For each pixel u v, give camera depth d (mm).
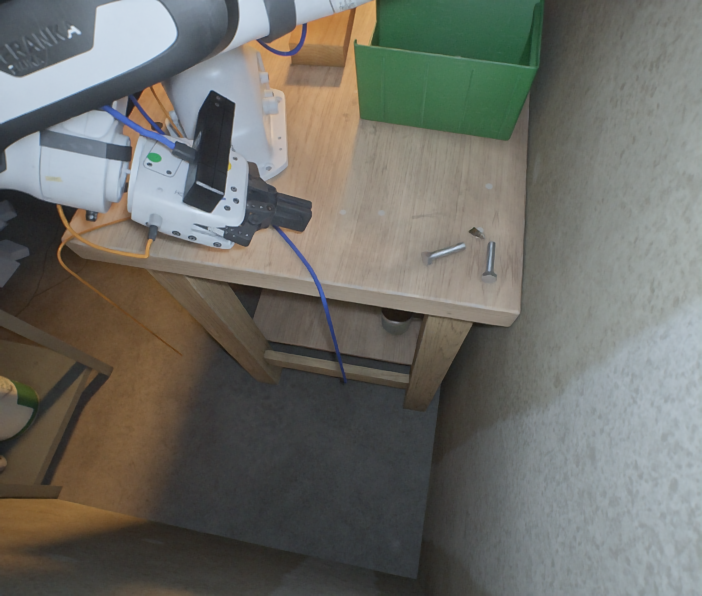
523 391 479
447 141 650
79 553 723
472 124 632
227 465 1300
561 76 527
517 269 558
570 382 353
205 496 1265
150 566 735
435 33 670
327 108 684
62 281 1574
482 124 628
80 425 1358
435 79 578
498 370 617
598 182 361
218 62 554
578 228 391
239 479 1283
